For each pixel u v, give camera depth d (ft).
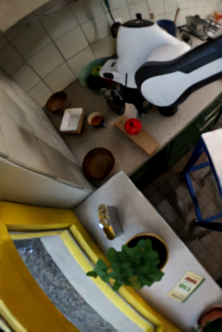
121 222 1.665
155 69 0.757
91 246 1.519
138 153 2.137
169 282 1.354
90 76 2.589
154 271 0.880
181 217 4.428
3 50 1.445
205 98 2.124
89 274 0.867
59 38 1.893
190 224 4.297
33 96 2.473
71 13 1.595
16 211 0.941
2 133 0.785
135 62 1.031
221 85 2.117
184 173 4.060
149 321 1.088
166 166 4.049
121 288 1.294
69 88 2.770
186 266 1.368
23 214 0.990
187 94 0.801
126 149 2.189
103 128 2.355
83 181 1.779
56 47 2.011
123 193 1.745
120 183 1.781
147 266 0.860
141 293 1.379
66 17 1.618
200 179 4.579
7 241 0.663
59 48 2.052
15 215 0.902
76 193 1.578
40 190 1.125
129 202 1.705
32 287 0.554
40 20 1.423
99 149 2.061
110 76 1.298
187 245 4.136
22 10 0.642
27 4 0.615
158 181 4.875
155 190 4.825
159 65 0.736
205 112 2.624
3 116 0.920
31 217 1.052
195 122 2.650
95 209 1.765
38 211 1.194
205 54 0.542
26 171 0.879
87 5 1.583
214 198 4.312
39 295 0.542
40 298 0.528
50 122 2.558
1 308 0.290
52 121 2.632
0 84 1.240
